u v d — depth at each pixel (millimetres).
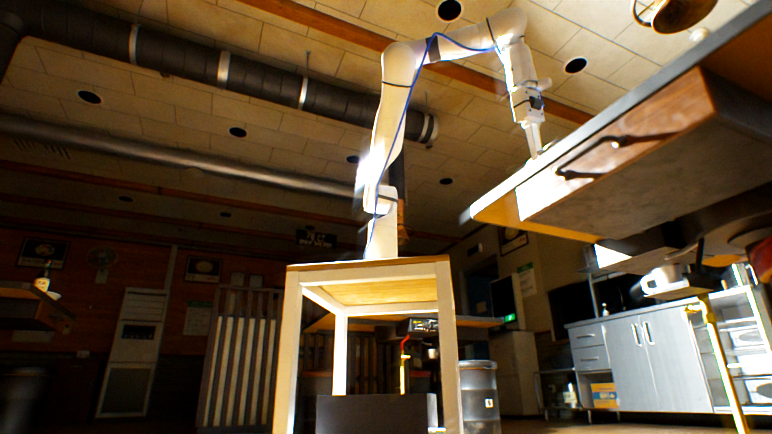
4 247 5764
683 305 2875
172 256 6582
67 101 3489
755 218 874
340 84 3362
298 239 5461
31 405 2175
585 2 2706
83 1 2629
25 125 3514
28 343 5522
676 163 680
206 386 3188
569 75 3321
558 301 4769
